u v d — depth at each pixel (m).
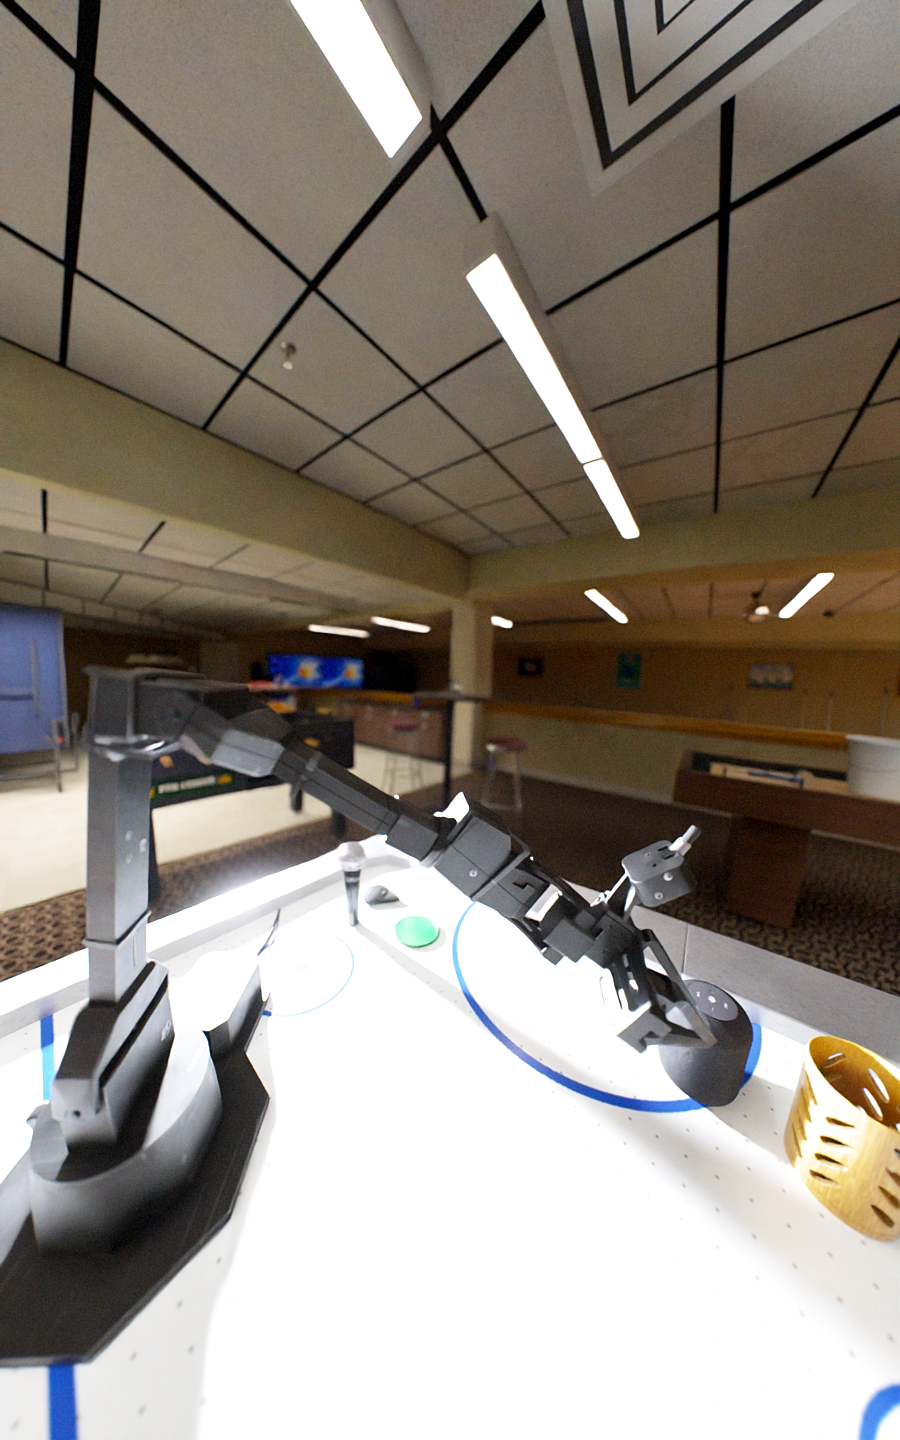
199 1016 0.355
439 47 0.602
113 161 0.763
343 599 4.647
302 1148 0.286
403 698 5.791
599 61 0.603
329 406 1.699
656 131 0.698
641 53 0.587
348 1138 0.296
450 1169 0.277
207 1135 0.273
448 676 12.327
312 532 2.516
